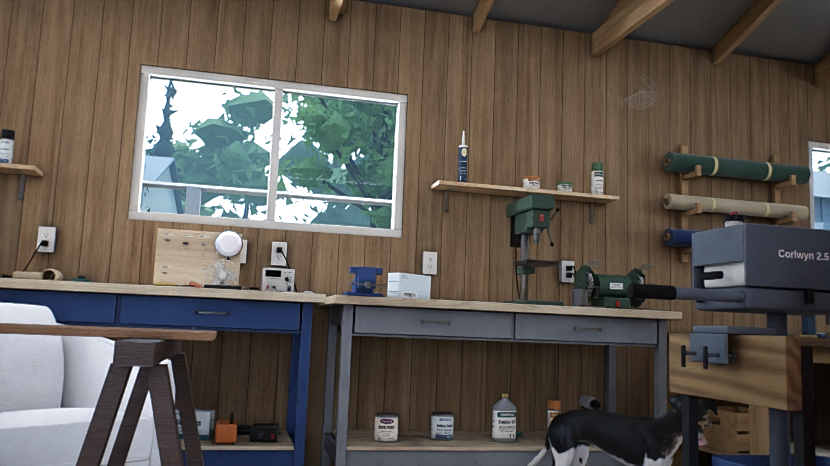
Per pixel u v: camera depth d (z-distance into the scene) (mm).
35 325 1565
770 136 4621
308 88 3978
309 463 3752
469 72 4196
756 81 4643
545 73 4307
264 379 3746
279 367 3770
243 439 3304
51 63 3678
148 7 3819
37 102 3642
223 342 3720
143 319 3084
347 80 4023
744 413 3625
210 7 3894
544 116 4274
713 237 1879
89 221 3637
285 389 3765
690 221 4421
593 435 3024
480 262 4084
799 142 4667
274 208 3869
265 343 3767
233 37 3904
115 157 3699
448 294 4021
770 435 1843
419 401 3919
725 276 1849
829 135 4727
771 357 1658
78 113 3681
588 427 3048
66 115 3667
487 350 4037
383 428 3389
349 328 3281
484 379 4015
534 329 3481
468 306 3360
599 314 3506
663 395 3601
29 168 3449
